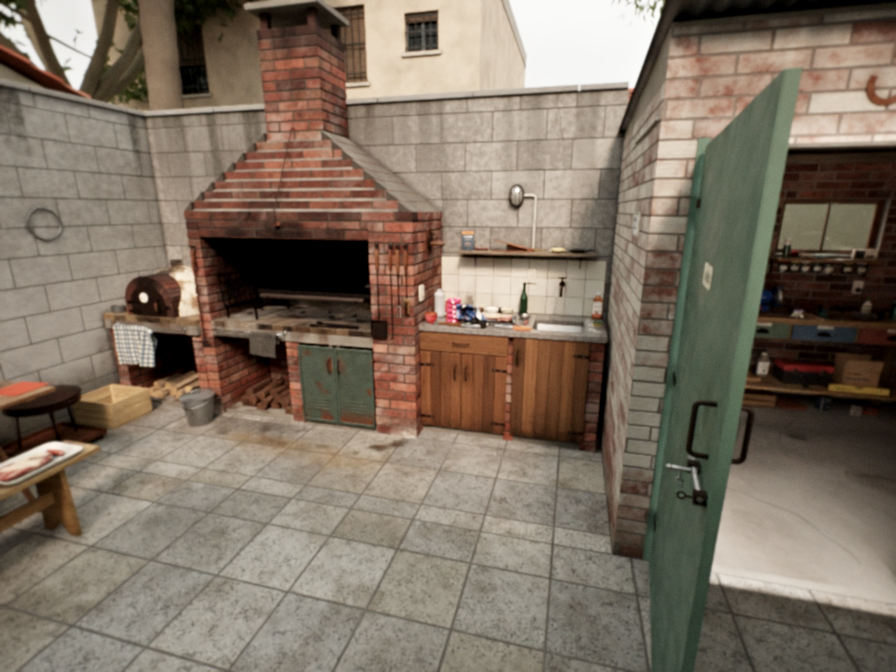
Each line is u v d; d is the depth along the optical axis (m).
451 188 3.823
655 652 1.730
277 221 3.473
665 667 1.456
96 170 3.975
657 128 1.932
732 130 1.278
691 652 1.173
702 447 1.226
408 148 3.829
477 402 3.552
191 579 2.251
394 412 3.633
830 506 2.815
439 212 3.828
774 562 2.366
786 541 2.516
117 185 4.165
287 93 3.527
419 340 3.542
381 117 3.823
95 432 3.649
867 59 1.658
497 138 3.633
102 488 2.982
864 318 3.768
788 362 4.152
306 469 3.204
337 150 3.456
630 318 2.359
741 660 1.851
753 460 3.331
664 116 1.862
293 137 3.603
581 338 3.211
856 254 4.020
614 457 2.629
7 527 2.303
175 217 4.580
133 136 4.282
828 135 1.743
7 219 3.376
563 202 3.630
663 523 1.905
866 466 3.255
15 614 2.055
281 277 4.098
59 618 2.034
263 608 2.088
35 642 1.922
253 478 3.094
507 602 2.122
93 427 3.671
